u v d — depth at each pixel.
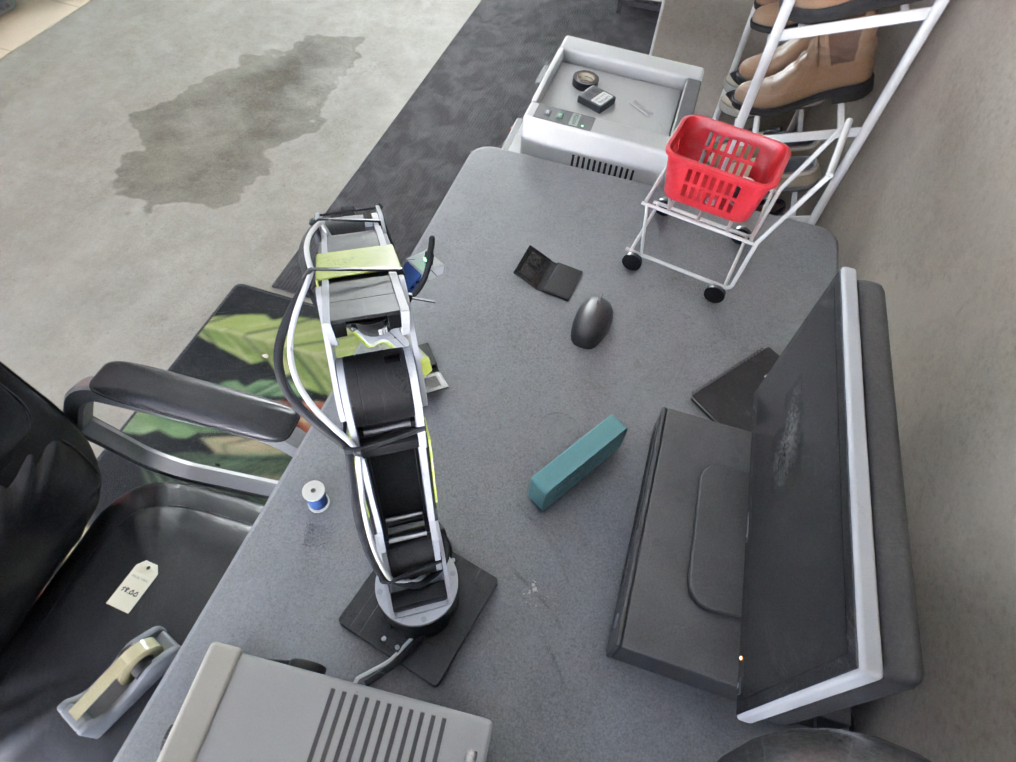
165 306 1.985
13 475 0.951
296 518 0.845
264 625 0.767
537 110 1.334
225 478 1.230
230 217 2.230
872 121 1.223
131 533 1.111
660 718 0.736
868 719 0.740
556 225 1.208
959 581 0.652
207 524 1.131
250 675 0.583
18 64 2.662
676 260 1.173
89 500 1.072
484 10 3.173
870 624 0.464
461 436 0.932
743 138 1.031
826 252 1.211
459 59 2.901
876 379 0.600
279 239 2.184
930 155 1.018
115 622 1.016
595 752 0.712
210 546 1.099
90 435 1.120
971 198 0.852
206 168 2.370
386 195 2.338
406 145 2.516
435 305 1.074
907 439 0.831
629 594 0.750
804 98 1.328
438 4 3.192
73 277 2.028
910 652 0.459
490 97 2.744
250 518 1.161
